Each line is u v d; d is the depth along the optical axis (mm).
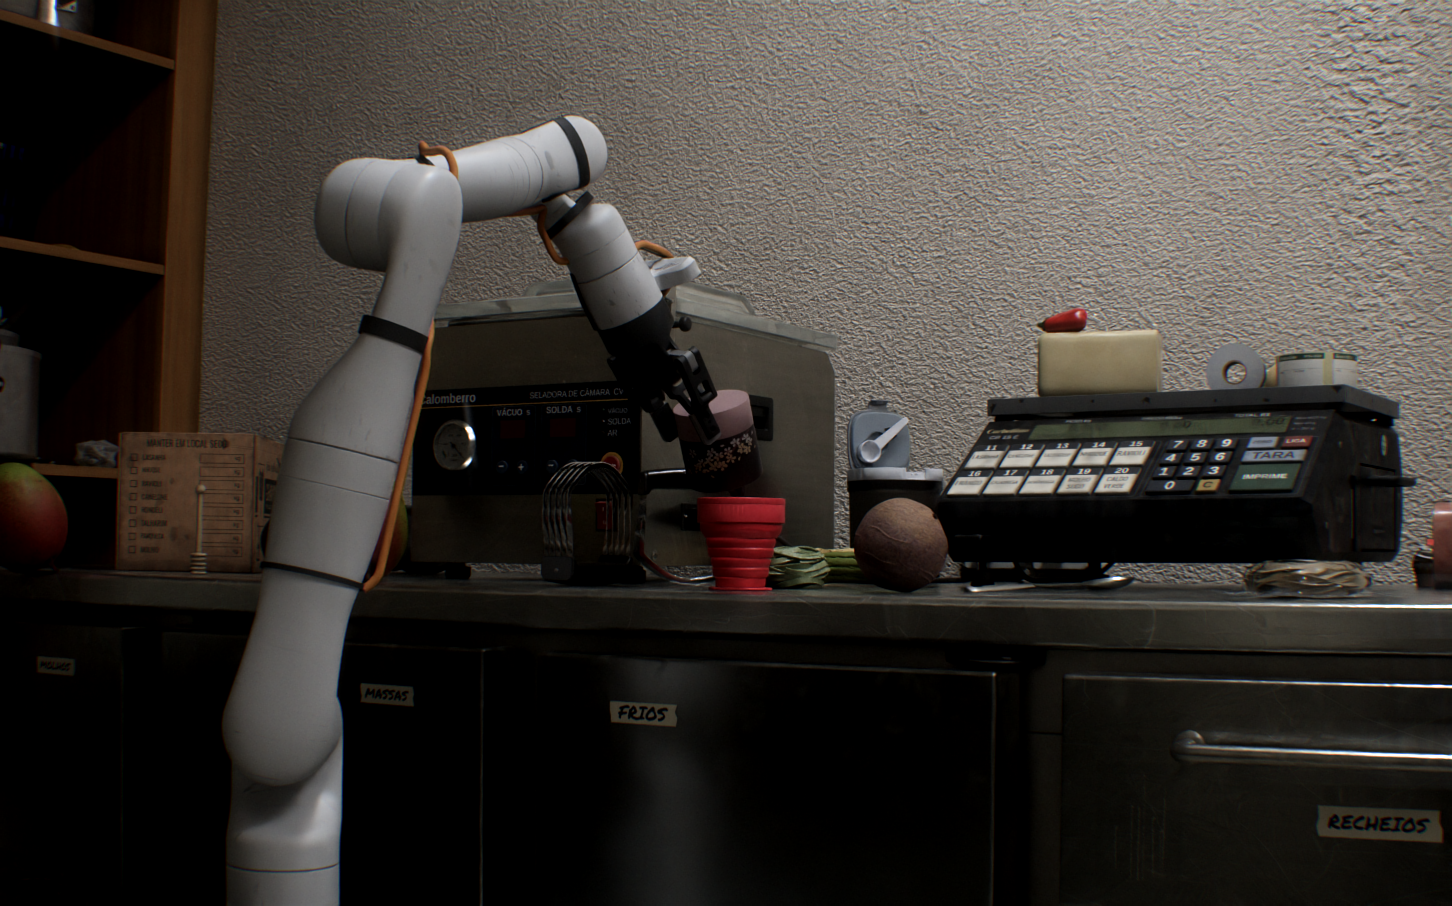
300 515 1373
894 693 1445
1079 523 1819
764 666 1509
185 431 3246
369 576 1913
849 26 2619
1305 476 1716
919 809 1427
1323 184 2244
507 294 2917
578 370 2078
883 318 2562
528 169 1603
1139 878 1329
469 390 2159
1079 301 2410
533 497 2101
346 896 1737
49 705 1990
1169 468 1807
